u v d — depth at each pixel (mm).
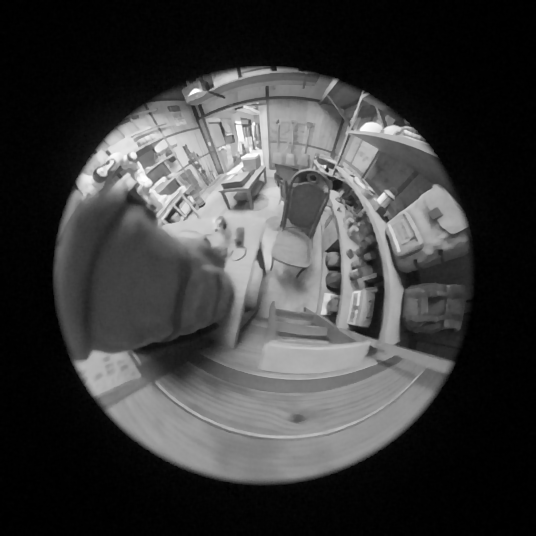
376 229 290
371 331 467
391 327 167
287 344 233
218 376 149
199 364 164
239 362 241
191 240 188
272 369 214
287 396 116
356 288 597
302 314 750
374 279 489
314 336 616
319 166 818
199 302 168
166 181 682
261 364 220
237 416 54
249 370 211
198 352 213
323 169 784
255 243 392
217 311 240
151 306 64
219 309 248
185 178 1146
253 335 516
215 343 315
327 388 120
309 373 203
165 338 88
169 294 94
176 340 142
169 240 88
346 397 68
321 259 1184
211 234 422
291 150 1129
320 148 854
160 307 78
